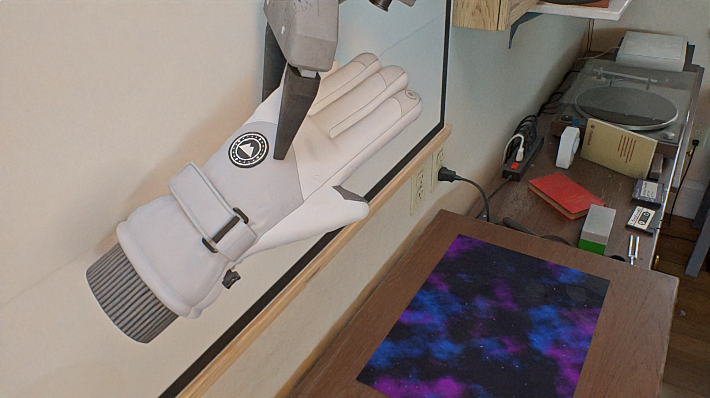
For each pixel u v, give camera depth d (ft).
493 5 3.297
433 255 3.589
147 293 1.358
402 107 1.428
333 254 2.754
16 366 1.427
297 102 1.237
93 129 1.437
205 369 2.134
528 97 5.894
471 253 3.581
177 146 1.704
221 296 2.098
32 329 1.439
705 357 6.246
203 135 1.788
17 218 1.324
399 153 3.194
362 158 1.423
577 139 5.146
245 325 2.290
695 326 6.625
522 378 2.765
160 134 1.633
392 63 2.812
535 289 3.283
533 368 2.813
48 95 1.309
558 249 3.586
